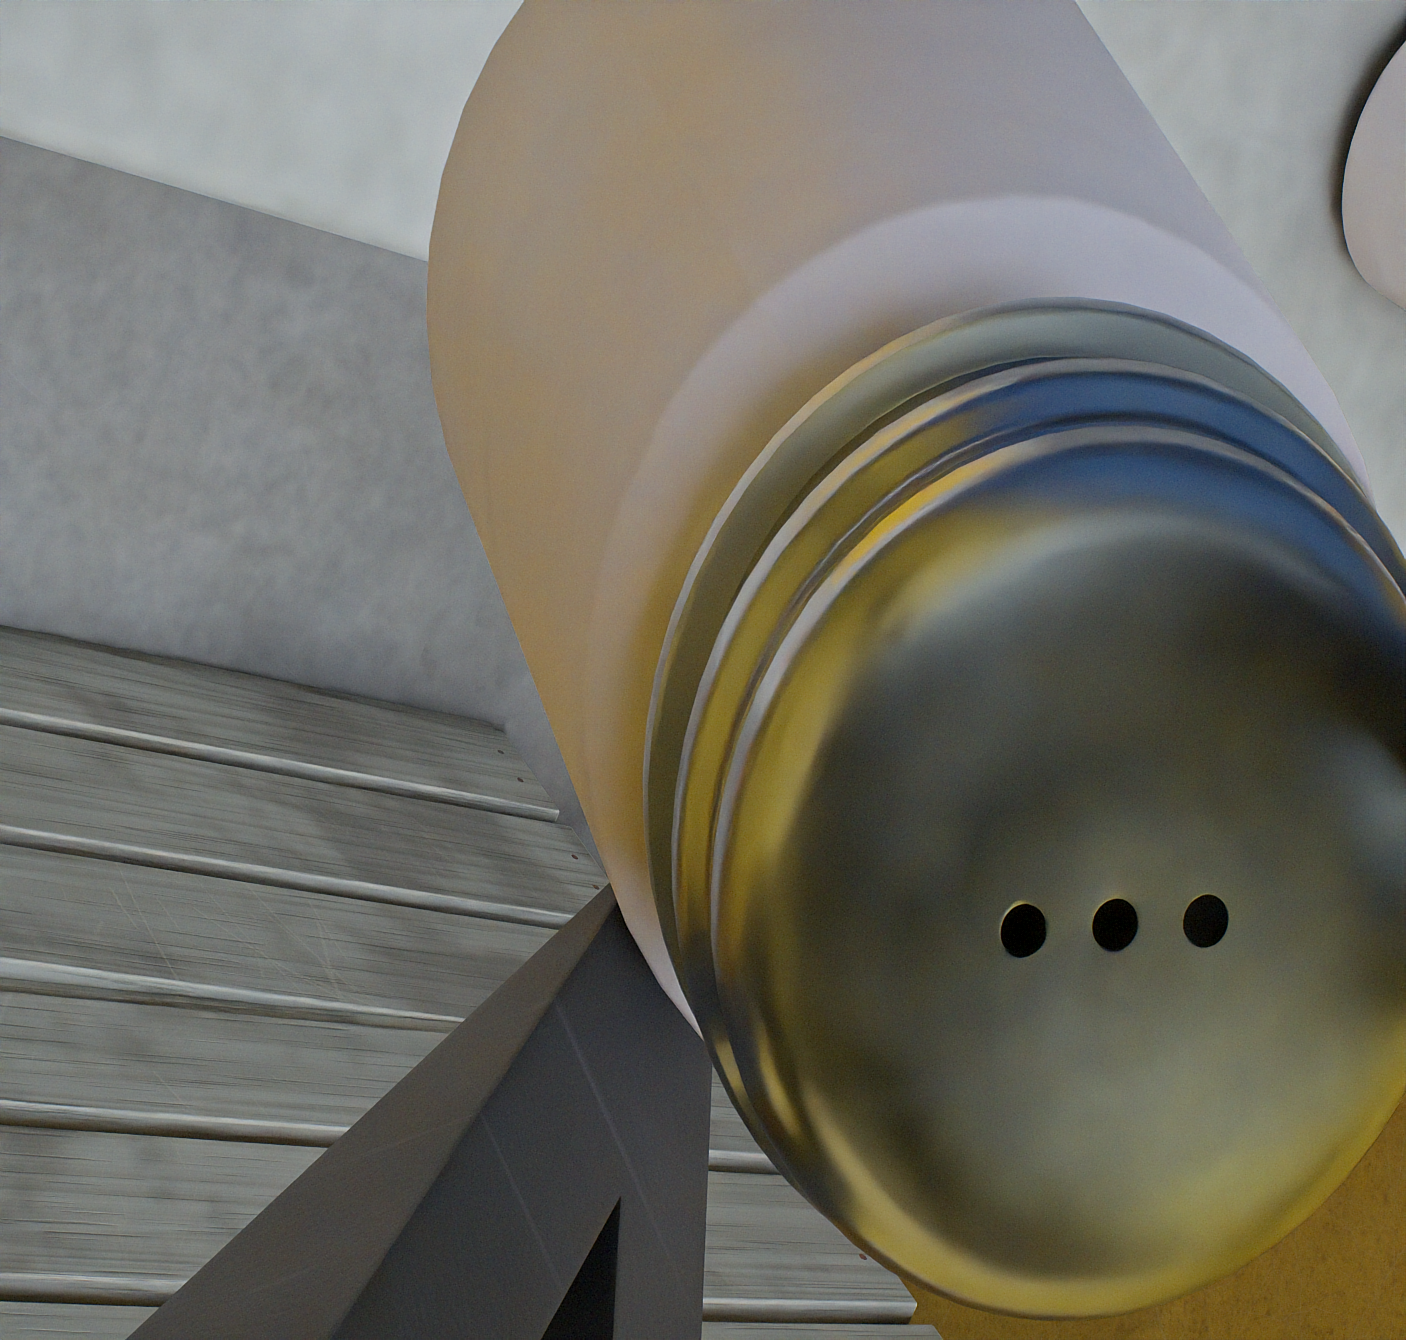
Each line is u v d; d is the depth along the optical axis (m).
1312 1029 0.146
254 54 0.507
